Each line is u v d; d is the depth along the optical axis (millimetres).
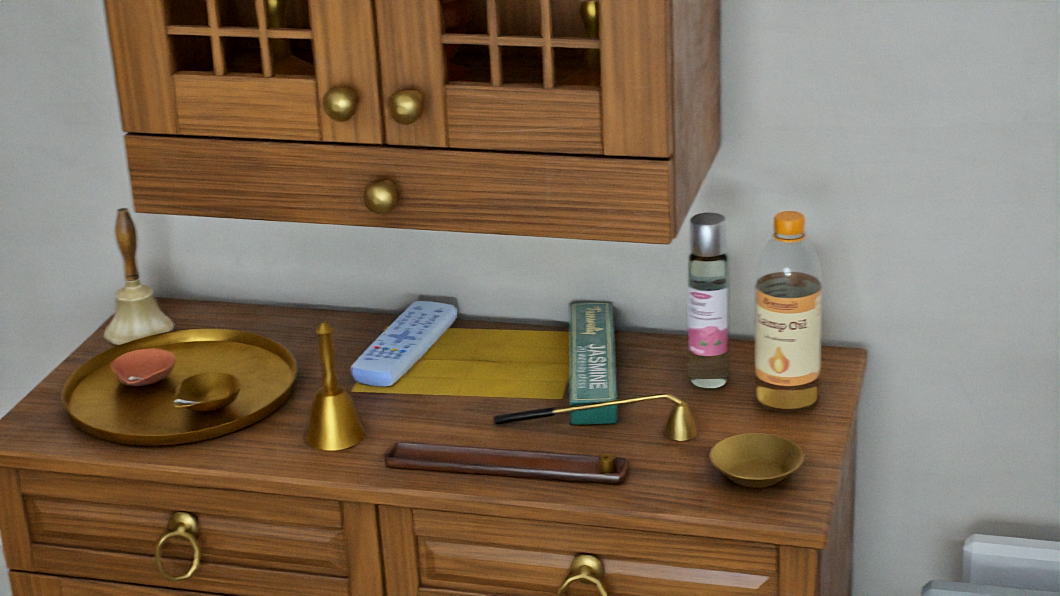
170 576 1943
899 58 1960
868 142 2007
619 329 2184
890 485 2177
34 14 2211
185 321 2242
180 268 2309
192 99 1868
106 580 2025
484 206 1833
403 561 1901
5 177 2321
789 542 1757
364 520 1892
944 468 2149
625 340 2136
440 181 1834
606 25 1720
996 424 2108
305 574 1944
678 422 1911
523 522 1842
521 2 2027
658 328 2170
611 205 1796
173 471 1915
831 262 2078
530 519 1825
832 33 1967
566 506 1810
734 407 1976
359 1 1775
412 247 2210
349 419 1935
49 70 2239
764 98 2017
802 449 1887
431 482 1862
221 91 1856
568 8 2016
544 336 2155
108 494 1966
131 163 1919
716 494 1814
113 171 2275
